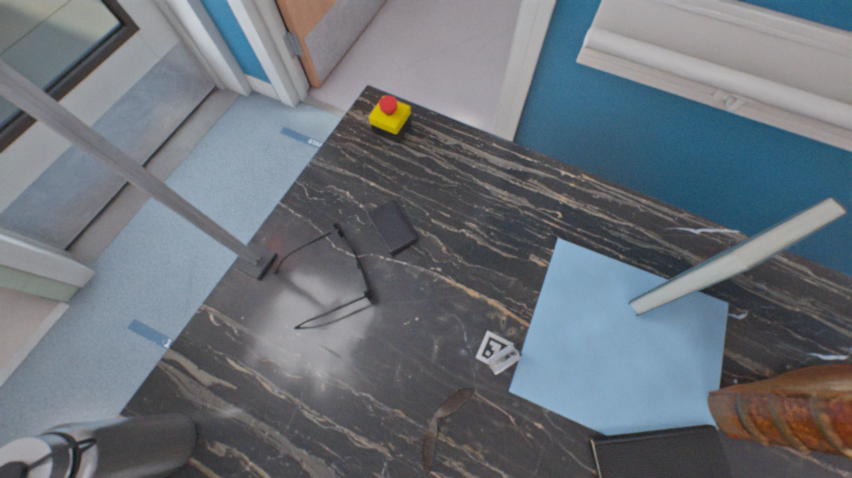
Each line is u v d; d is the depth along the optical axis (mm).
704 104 905
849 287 703
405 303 681
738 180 1054
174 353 642
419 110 861
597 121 1088
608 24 821
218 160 1646
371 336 657
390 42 1950
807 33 685
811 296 695
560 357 645
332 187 777
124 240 1490
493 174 794
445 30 1990
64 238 1443
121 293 1405
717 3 704
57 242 1426
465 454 587
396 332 660
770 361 648
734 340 661
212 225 553
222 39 1546
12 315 1368
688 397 622
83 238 1488
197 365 635
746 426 536
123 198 1562
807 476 580
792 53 721
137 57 1433
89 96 1337
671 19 760
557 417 609
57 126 331
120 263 1452
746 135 928
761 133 907
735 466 584
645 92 944
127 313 1375
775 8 689
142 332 1348
